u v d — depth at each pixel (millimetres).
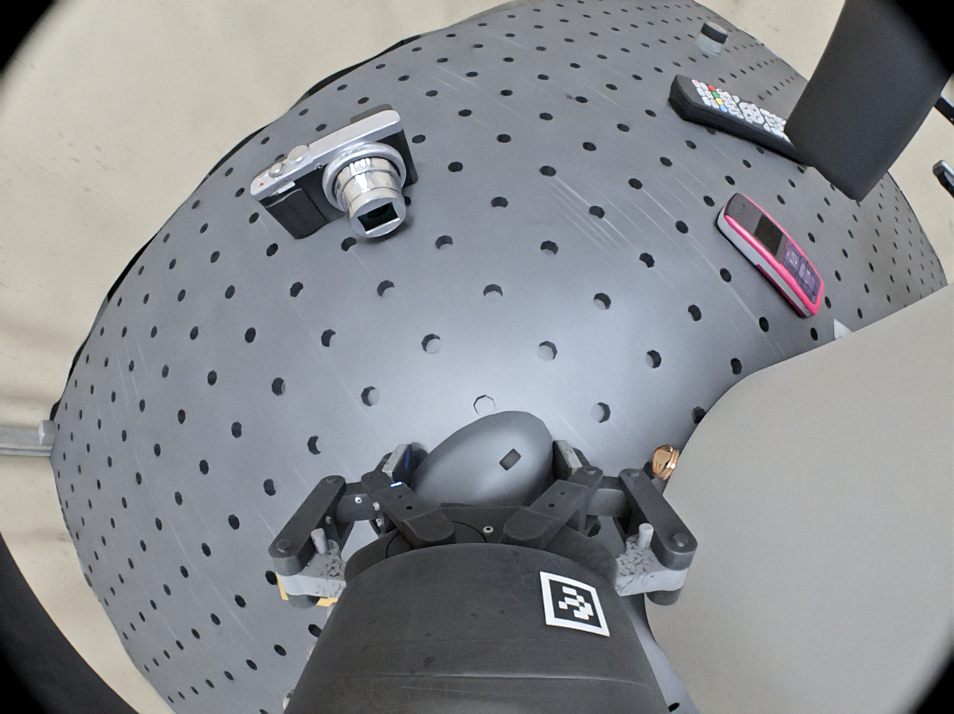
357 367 205
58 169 95
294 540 89
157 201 221
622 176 222
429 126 240
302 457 196
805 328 193
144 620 172
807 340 192
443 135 237
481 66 255
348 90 259
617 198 218
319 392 203
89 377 222
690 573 118
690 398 191
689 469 162
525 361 200
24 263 109
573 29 271
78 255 175
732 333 197
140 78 113
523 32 270
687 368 194
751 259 200
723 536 106
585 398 195
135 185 185
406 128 241
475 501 153
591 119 235
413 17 251
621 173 223
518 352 202
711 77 252
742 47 278
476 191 224
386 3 217
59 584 127
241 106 221
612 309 204
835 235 207
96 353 226
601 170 224
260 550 186
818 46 187
